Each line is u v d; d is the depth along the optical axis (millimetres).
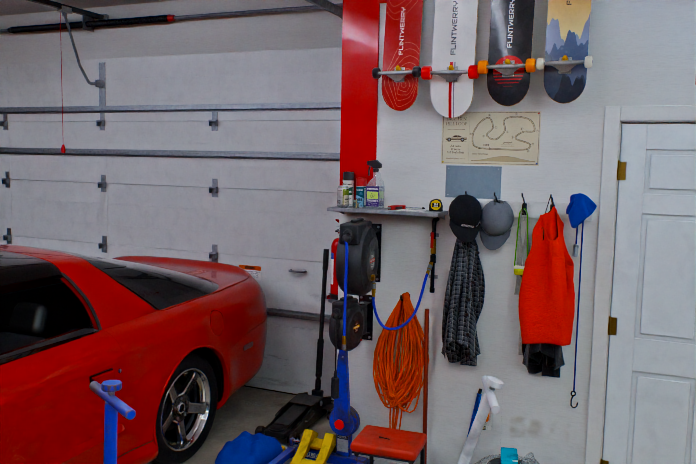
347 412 3922
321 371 4976
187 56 5486
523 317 3450
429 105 3760
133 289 3869
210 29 5442
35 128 6184
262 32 5263
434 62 3634
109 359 3450
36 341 3543
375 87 3855
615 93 3386
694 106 3241
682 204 3314
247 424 4759
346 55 3907
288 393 5384
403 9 3691
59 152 6032
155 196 5726
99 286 3666
